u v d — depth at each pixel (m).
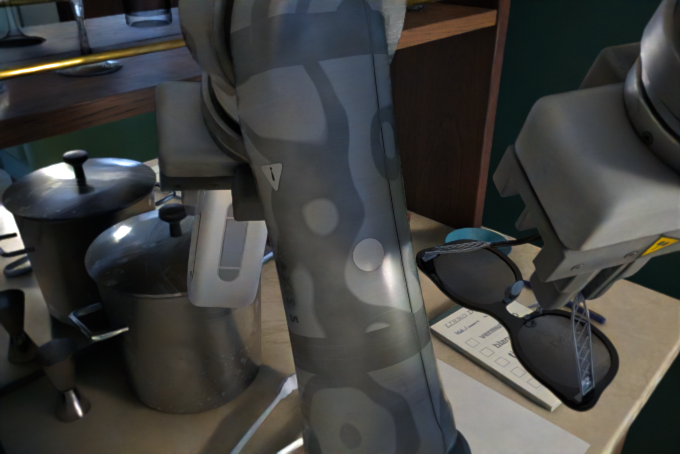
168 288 0.584
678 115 0.160
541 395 0.696
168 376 0.645
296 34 0.205
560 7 0.919
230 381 0.679
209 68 0.240
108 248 0.642
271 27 0.199
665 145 0.171
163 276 0.595
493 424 0.669
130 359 0.652
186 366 0.639
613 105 0.186
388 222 0.232
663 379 1.019
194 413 0.683
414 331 0.242
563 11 0.918
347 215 0.224
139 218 0.705
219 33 0.220
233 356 0.665
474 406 0.693
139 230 0.668
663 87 0.162
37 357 0.645
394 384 0.236
